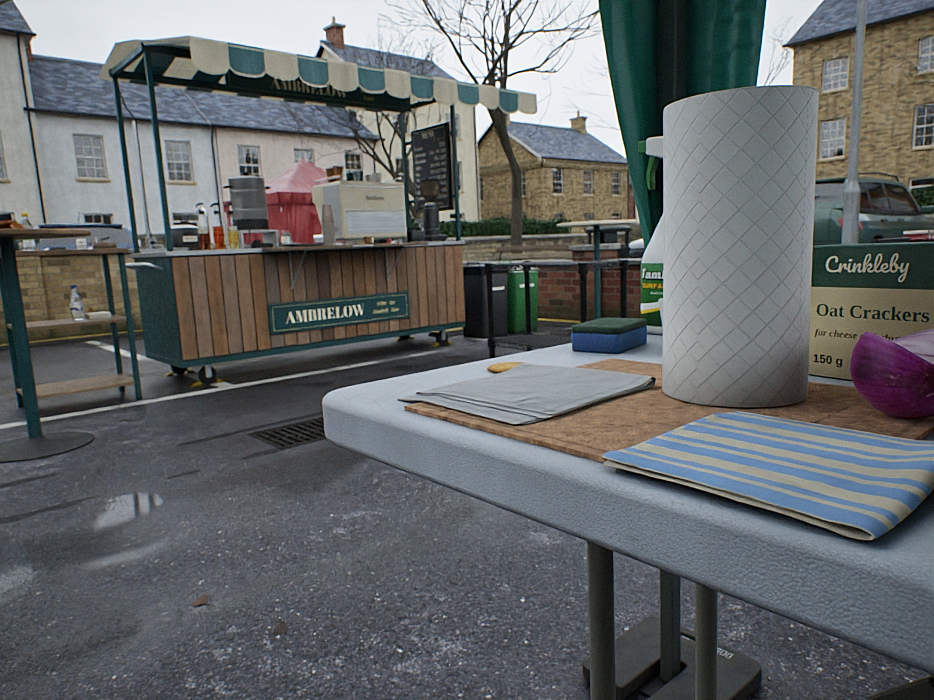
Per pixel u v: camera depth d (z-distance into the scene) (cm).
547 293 736.0
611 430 46.4
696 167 49.6
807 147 48.5
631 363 71.2
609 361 72.9
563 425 48.2
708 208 49.4
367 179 575.8
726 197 48.5
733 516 32.8
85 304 768.6
